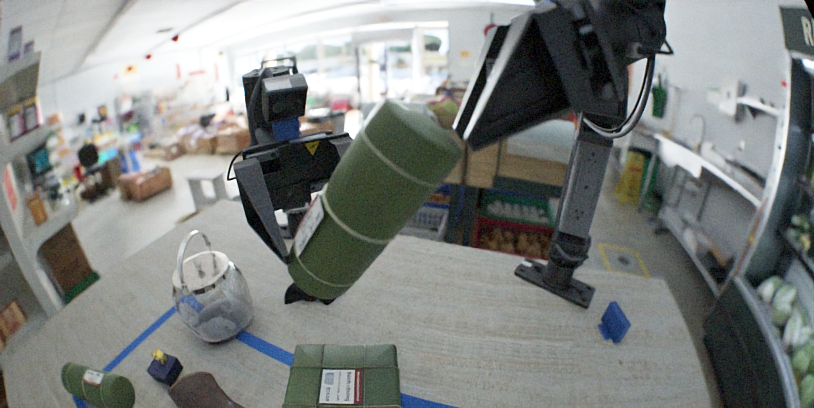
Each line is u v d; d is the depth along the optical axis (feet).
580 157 1.330
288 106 0.852
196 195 7.342
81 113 15.207
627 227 7.071
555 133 3.038
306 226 0.741
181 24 14.916
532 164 3.694
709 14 3.269
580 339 1.394
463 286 1.915
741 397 1.179
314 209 0.720
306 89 0.827
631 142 8.948
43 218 1.880
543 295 1.769
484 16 19.997
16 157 2.092
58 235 2.856
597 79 0.470
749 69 2.309
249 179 0.787
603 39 0.380
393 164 0.566
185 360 1.301
